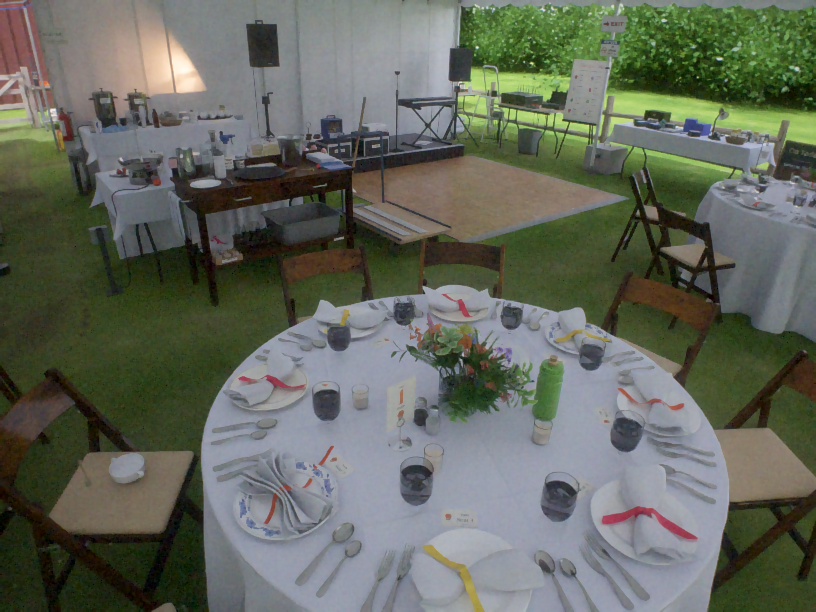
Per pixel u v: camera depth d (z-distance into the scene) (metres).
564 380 1.762
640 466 1.413
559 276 4.377
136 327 3.469
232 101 7.134
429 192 6.481
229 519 1.226
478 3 8.481
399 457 1.427
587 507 1.286
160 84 6.498
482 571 1.079
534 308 2.211
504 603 1.049
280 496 1.232
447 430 1.528
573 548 1.180
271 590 1.095
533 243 5.045
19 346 3.218
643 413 1.604
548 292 4.059
